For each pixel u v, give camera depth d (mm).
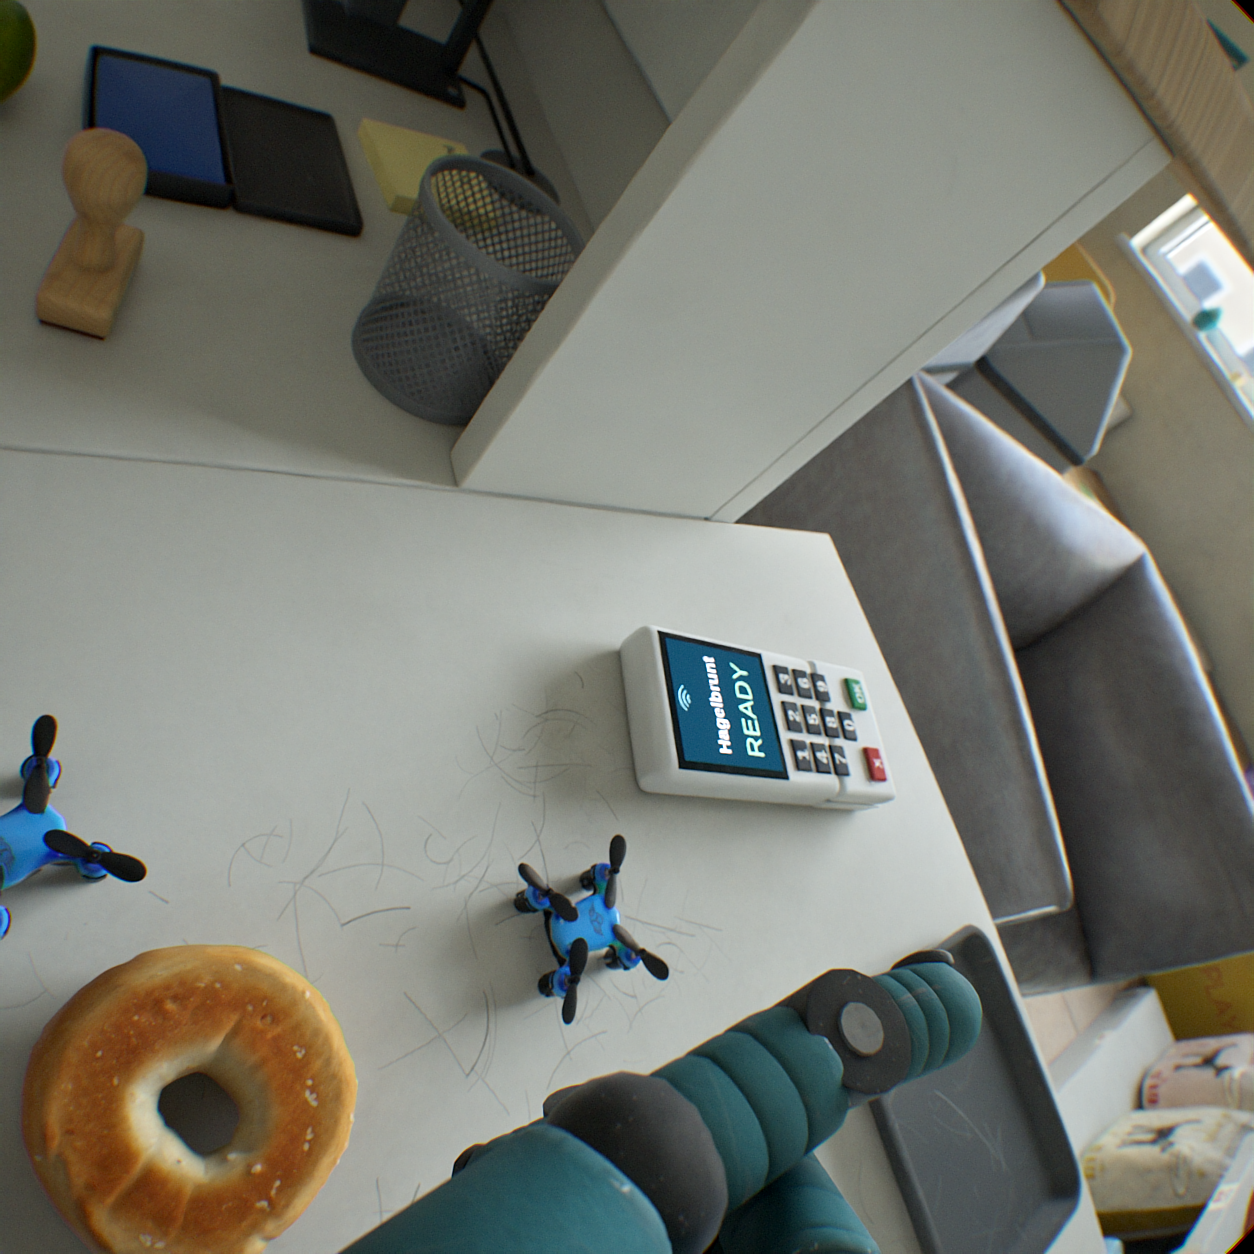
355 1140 220
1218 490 2139
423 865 275
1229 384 2070
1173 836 985
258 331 344
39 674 230
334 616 301
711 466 417
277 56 454
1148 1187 1157
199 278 338
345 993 240
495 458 354
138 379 298
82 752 228
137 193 264
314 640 291
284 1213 180
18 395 265
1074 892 1095
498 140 555
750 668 388
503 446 347
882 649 810
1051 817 622
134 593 260
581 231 556
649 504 436
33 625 235
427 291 400
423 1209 66
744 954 336
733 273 288
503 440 343
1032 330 1555
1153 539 2297
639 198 256
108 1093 171
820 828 401
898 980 107
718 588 448
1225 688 2129
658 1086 82
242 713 263
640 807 342
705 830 357
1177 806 992
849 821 417
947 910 430
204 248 348
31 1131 159
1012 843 626
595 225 569
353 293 391
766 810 385
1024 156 266
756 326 320
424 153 469
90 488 267
